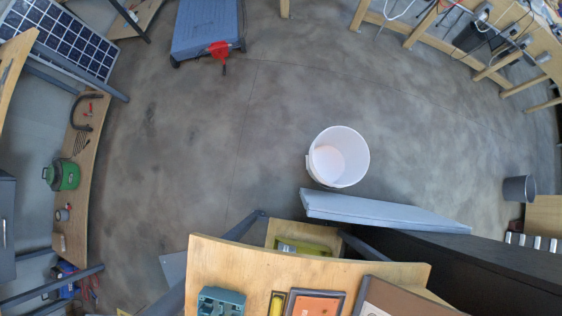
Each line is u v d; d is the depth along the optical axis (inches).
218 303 13.68
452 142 50.55
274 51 51.74
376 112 50.69
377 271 14.56
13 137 24.88
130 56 51.59
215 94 50.47
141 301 45.37
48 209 38.71
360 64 51.85
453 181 49.57
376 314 12.21
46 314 31.49
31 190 32.23
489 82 53.25
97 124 42.34
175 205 48.02
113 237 46.81
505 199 49.12
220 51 44.56
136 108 50.01
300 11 53.28
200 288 14.26
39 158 34.35
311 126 50.06
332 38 52.47
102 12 41.15
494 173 50.11
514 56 32.73
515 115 52.52
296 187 48.83
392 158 49.75
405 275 14.53
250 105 50.30
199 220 47.84
